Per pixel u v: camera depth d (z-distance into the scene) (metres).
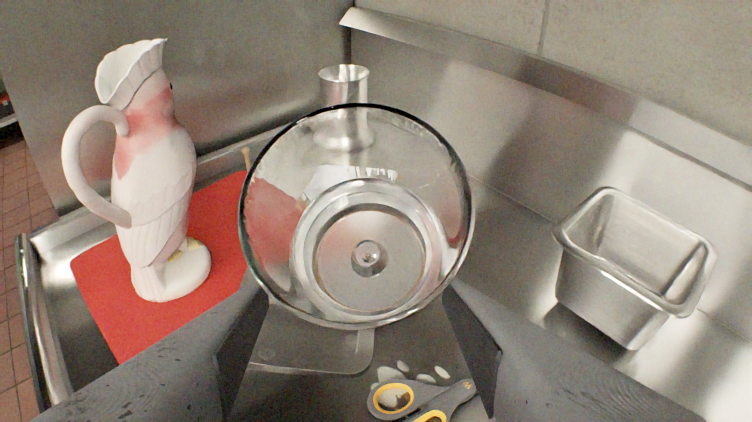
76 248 0.598
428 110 0.770
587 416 0.065
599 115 0.521
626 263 0.514
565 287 0.467
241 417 0.402
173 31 0.623
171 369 0.085
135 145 0.440
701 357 0.431
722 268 0.448
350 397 0.424
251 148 0.788
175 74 0.662
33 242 0.570
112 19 0.546
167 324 0.488
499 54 0.596
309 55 0.824
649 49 0.450
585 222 0.484
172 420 0.070
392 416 0.395
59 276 0.548
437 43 0.665
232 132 0.793
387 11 0.778
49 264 0.567
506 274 0.563
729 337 0.450
